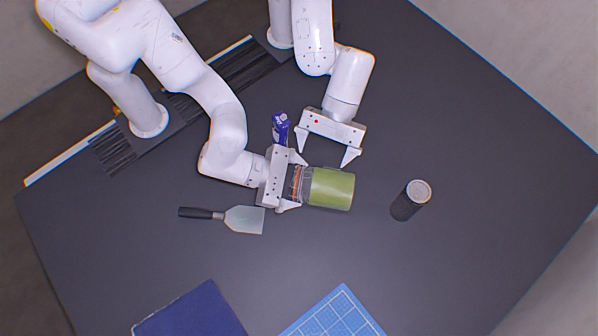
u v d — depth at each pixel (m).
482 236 0.955
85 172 1.056
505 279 0.905
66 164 1.068
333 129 0.735
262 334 0.865
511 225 0.965
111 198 1.020
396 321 0.872
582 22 0.946
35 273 1.675
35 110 2.083
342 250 0.948
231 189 1.026
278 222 0.983
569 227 0.957
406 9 1.311
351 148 0.752
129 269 0.935
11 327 1.566
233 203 1.008
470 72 1.185
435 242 0.952
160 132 1.064
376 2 1.328
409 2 1.327
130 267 0.937
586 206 0.981
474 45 1.327
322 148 1.075
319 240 0.961
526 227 0.962
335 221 0.982
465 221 0.973
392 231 0.967
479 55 1.216
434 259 0.933
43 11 0.505
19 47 1.816
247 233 0.972
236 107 0.729
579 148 1.060
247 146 1.082
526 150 1.060
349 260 0.937
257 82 1.180
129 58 0.531
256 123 1.115
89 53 0.518
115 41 0.502
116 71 0.537
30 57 1.903
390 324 0.869
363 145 1.076
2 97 1.958
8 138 2.005
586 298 0.870
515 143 1.071
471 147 1.068
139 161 1.068
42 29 1.832
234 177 0.736
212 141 0.669
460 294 0.894
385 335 0.857
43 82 2.076
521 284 0.899
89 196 1.023
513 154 1.056
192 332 0.847
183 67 0.584
